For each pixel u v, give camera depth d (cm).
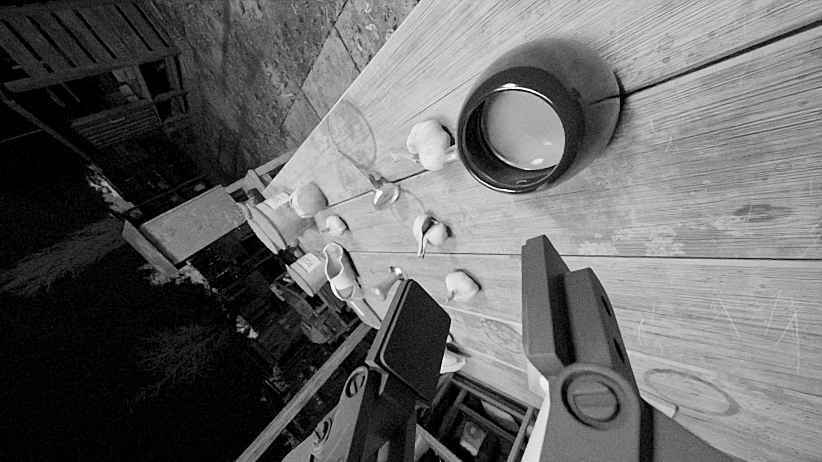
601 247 25.7
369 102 34.3
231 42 196.8
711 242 19.8
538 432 37.9
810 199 15.5
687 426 32.4
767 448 27.2
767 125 14.9
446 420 296.7
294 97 185.5
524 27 19.3
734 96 15.1
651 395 32.8
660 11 15.0
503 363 54.9
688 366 27.6
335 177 53.5
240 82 223.1
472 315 51.1
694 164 17.8
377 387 8.7
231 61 210.0
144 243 185.2
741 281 20.1
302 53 149.2
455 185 33.3
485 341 54.2
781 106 14.2
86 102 330.0
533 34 19.2
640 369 31.8
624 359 5.6
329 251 80.2
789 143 14.8
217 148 429.9
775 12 12.8
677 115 17.0
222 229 210.7
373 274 74.3
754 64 14.0
